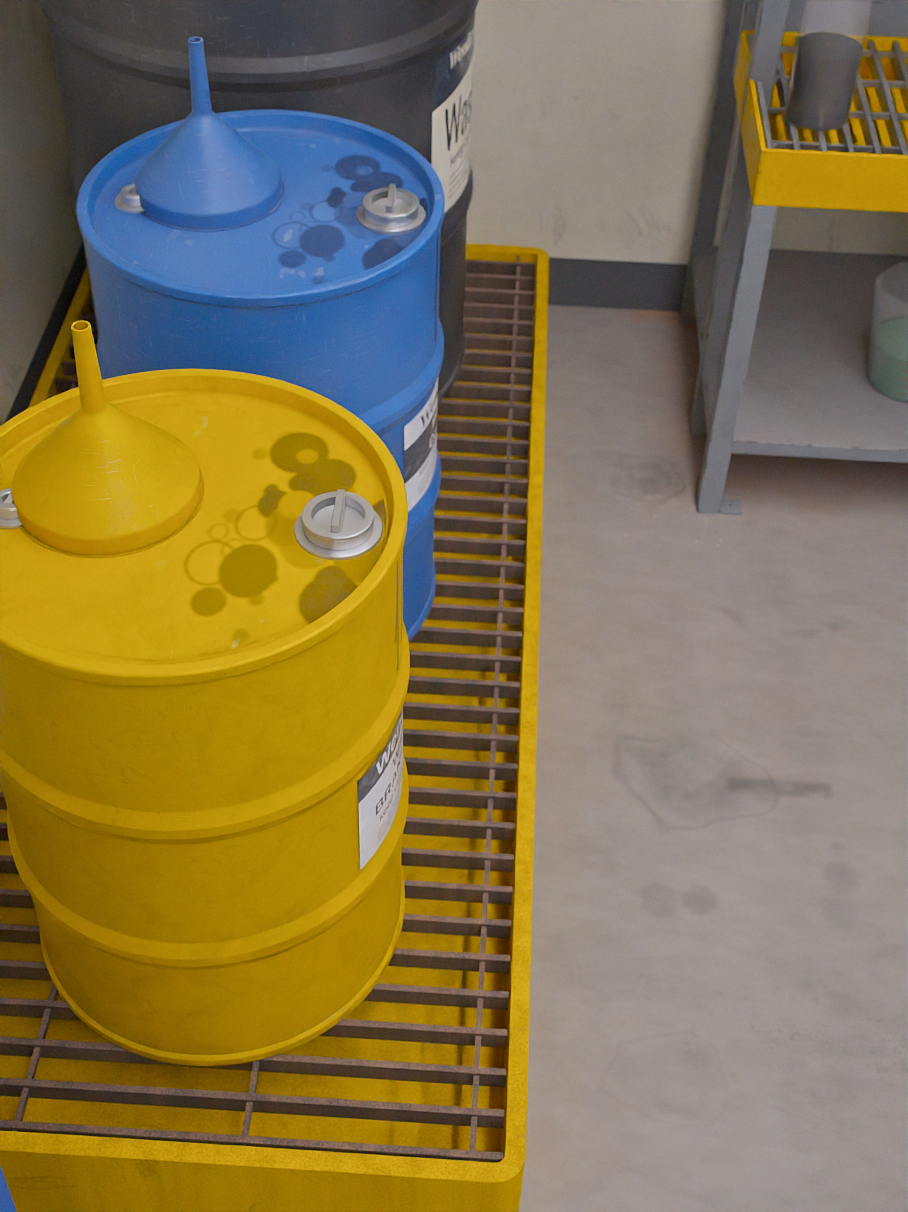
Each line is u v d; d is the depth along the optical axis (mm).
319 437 1435
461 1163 1526
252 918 1438
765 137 2066
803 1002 1836
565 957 1871
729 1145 1706
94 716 1237
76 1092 1579
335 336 1627
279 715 1270
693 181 2687
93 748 1266
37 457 1328
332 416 1438
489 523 2216
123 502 1303
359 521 1337
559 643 2249
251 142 1828
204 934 1439
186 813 1315
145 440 1324
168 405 1464
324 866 1445
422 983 1818
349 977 1605
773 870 1971
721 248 2364
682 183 2691
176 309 1597
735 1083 1759
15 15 2363
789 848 1997
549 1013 1817
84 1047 1607
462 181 2219
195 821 1318
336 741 1343
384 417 1734
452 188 2184
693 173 2677
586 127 2630
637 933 1899
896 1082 1766
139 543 1315
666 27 2504
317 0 1848
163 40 1881
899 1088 1761
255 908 1429
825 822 2029
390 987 1666
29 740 1302
